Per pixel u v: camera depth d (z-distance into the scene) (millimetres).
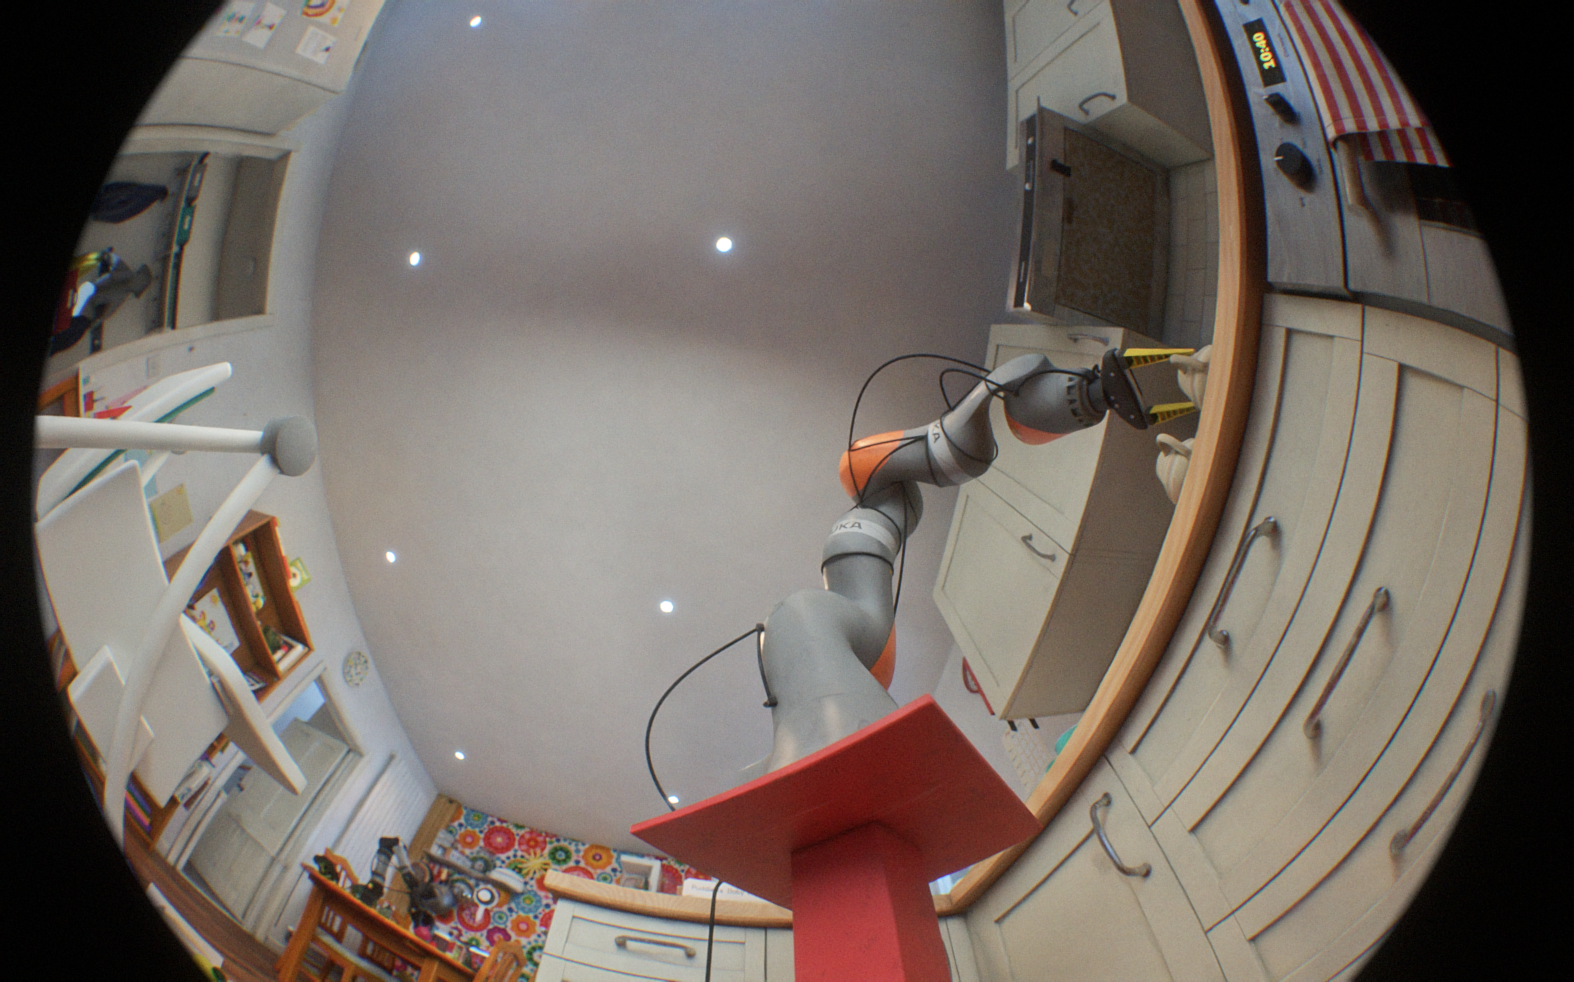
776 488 1957
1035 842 539
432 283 1596
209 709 189
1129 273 933
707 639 2210
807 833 373
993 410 1458
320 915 653
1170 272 905
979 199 1549
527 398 1802
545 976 428
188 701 157
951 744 332
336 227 1412
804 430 1876
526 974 1657
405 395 1764
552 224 1557
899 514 928
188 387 191
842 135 1467
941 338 1753
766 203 1569
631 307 1695
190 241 841
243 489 260
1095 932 330
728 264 1650
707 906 631
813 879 341
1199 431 360
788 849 384
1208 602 357
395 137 1287
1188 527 371
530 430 1850
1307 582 228
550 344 1730
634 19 1213
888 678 709
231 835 754
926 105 1405
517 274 1620
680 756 2516
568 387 1794
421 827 2466
